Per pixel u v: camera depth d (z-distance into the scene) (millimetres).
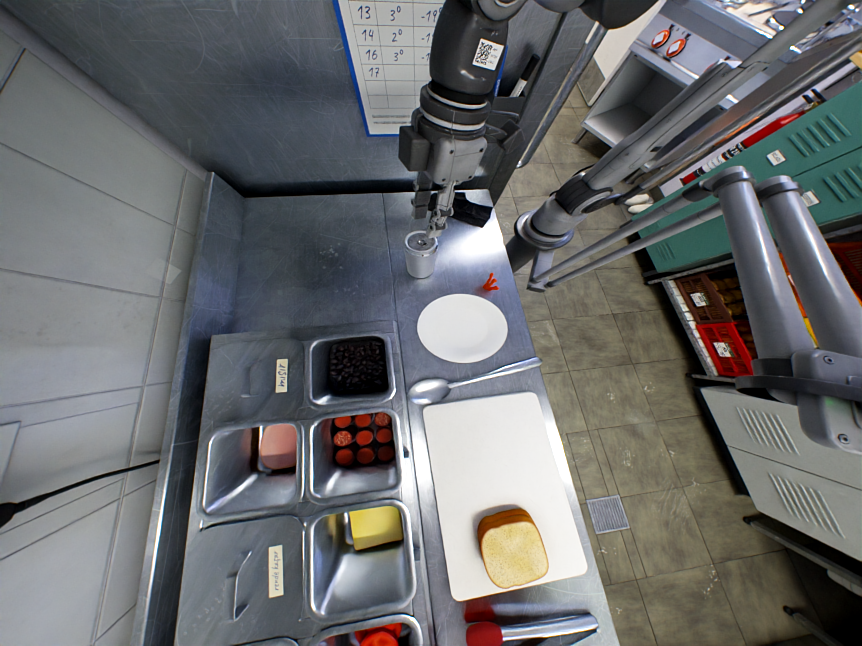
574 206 453
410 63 343
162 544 310
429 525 399
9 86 265
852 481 859
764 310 132
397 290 526
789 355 115
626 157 356
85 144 323
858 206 799
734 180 191
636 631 1038
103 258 325
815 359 105
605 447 1261
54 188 288
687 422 1327
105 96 356
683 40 1175
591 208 453
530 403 455
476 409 446
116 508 302
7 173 255
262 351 398
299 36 310
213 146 456
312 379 392
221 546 318
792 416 979
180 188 455
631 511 1177
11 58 269
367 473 392
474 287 540
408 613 312
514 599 376
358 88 369
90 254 312
